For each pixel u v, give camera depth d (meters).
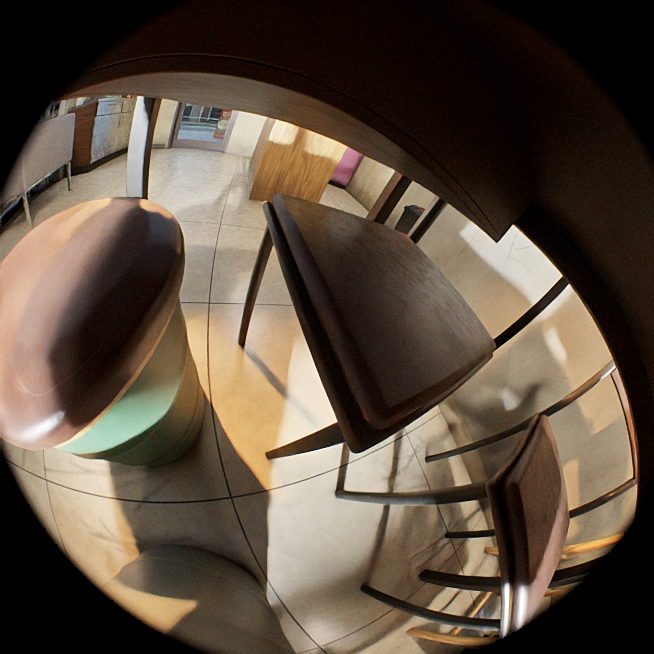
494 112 0.061
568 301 0.359
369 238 0.320
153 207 0.165
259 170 1.117
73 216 0.078
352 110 0.063
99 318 0.075
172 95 0.060
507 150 0.088
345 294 0.184
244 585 0.120
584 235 0.099
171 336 0.176
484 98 0.052
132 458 0.144
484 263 0.629
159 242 0.140
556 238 0.165
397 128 0.075
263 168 1.116
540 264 0.439
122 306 0.092
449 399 0.752
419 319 0.219
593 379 0.196
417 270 0.330
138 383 0.118
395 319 0.195
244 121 1.818
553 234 0.168
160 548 0.114
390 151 0.120
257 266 0.390
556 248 0.169
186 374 0.249
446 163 0.098
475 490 0.161
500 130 0.073
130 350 0.091
